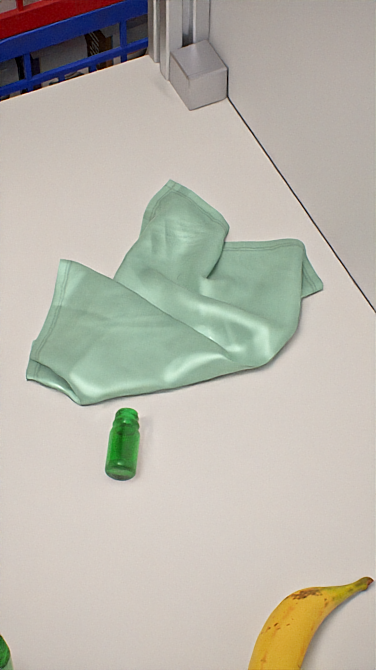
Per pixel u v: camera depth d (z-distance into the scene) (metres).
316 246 1.143
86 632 0.947
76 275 1.109
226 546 0.984
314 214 1.151
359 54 0.979
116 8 1.662
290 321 1.080
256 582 0.968
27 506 1.003
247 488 1.011
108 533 0.990
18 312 1.104
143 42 1.724
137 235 1.149
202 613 0.955
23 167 1.193
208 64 1.214
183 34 1.231
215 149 1.205
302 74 1.079
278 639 0.915
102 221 1.158
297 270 1.109
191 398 1.057
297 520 0.996
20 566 0.975
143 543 0.986
